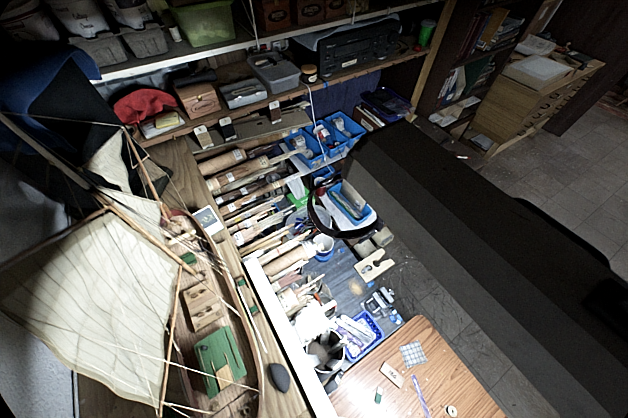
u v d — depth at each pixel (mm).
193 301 445
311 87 1026
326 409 433
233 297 443
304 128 1552
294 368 467
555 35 2536
